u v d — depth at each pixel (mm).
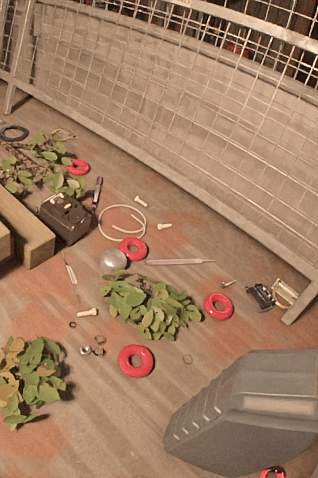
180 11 2686
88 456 506
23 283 785
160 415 547
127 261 817
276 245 646
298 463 432
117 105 1093
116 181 1039
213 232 870
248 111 733
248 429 328
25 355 598
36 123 1300
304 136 634
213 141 849
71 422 554
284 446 308
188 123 895
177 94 890
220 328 664
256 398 309
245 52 2066
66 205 848
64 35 1157
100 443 521
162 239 862
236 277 757
